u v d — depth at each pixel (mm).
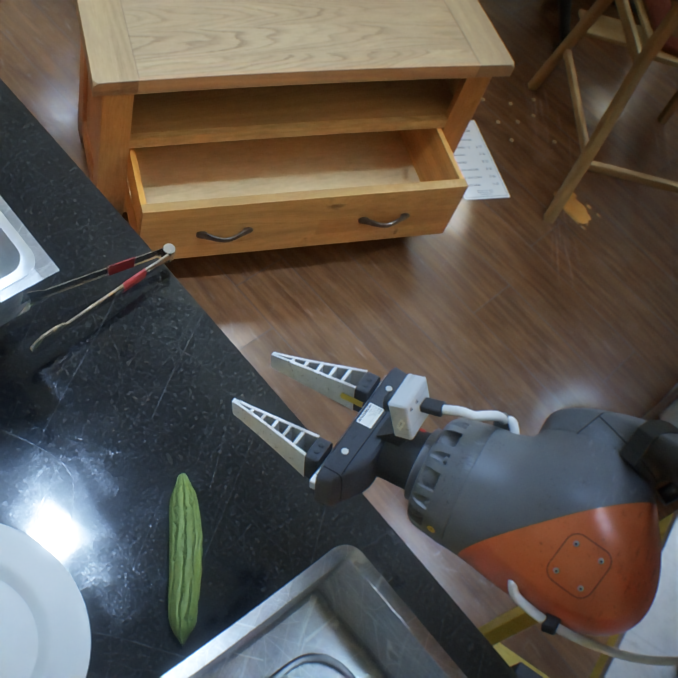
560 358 2189
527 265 2349
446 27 2044
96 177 2199
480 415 635
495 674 910
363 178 2329
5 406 1071
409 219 2187
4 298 897
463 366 2164
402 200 2113
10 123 1322
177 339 1133
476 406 2103
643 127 2694
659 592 971
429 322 2232
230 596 956
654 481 605
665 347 2222
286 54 1949
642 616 566
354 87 2215
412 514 675
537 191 2502
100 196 1254
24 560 947
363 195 2073
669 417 1900
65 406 1075
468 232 2401
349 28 2014
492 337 2215
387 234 2230
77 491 1016
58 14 2801
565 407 2110
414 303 2261
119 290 1124
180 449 1051
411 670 776
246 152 2355
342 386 757
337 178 2323
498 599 1836
